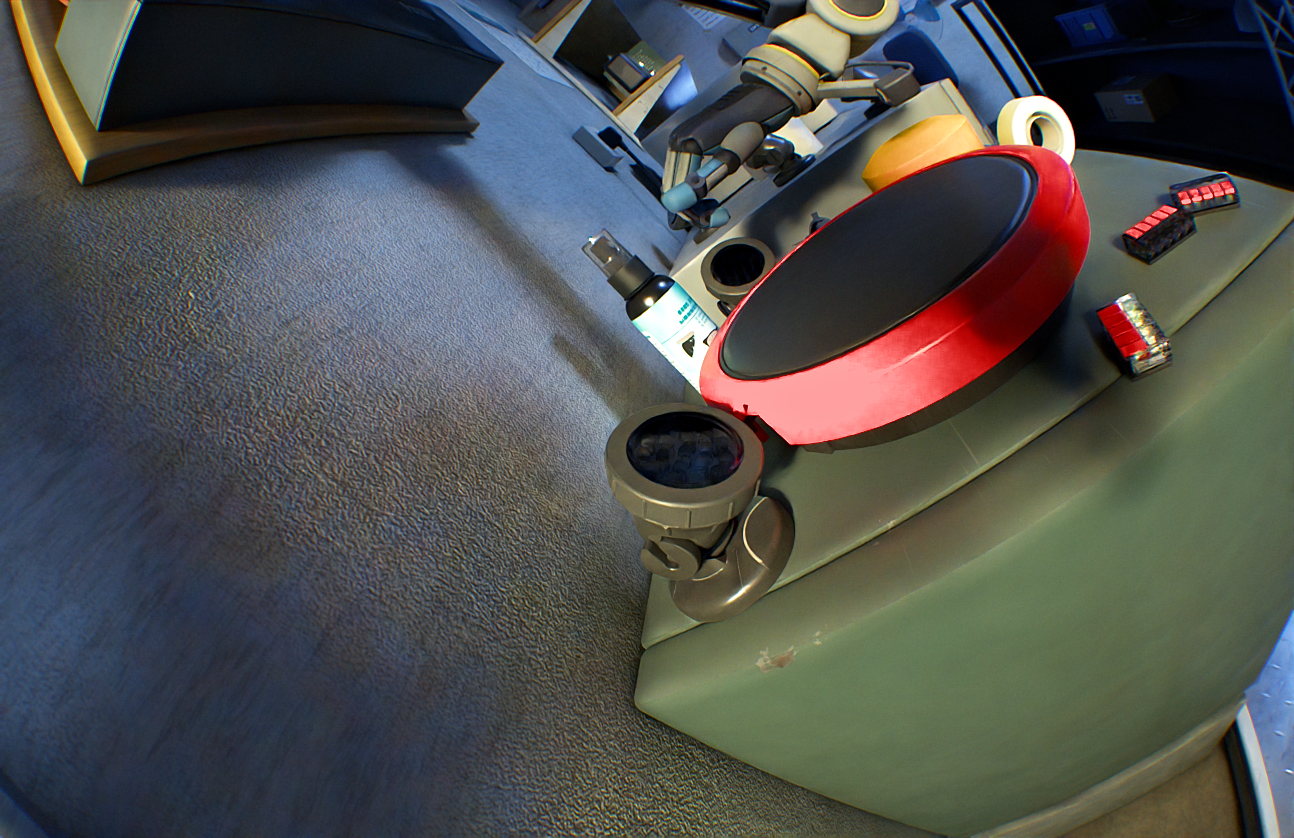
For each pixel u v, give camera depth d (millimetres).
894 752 206
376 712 116
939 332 139
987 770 229
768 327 246
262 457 128
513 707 155
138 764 50
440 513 180
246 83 141
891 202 253
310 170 205
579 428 290
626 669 209
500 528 201
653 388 403
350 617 128
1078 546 123
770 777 233
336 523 141
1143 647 155
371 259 218
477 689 149
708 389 247
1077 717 192
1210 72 738
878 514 173
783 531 194
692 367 321
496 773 133
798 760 212
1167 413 99
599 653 203
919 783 236
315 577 125
